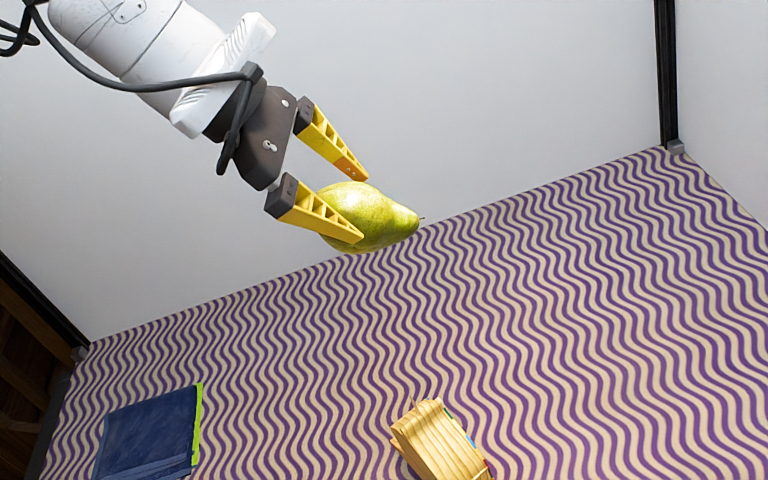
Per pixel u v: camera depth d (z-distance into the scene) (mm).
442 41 845
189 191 929
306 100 534
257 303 1022
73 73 799
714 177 904
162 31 404
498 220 990
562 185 1004
